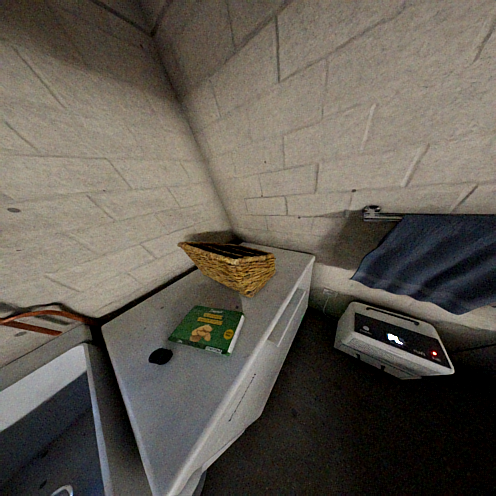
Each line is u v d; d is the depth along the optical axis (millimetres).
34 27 291
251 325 389
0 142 293
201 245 585
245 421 425
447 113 266
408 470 495
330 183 451
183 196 629
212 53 381
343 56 281
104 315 511
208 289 553
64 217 383
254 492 494
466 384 663
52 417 382
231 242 982
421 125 290
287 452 558
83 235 420
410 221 312
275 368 625
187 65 430
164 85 479
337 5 249
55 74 321
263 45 325
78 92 351
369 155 360
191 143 598
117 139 424
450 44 224
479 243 274
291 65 324
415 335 551
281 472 522
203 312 418
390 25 238
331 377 746
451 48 226
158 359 306
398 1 222
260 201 655
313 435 587
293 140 422
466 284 348
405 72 259
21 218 334
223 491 503
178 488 192
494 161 275
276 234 757
